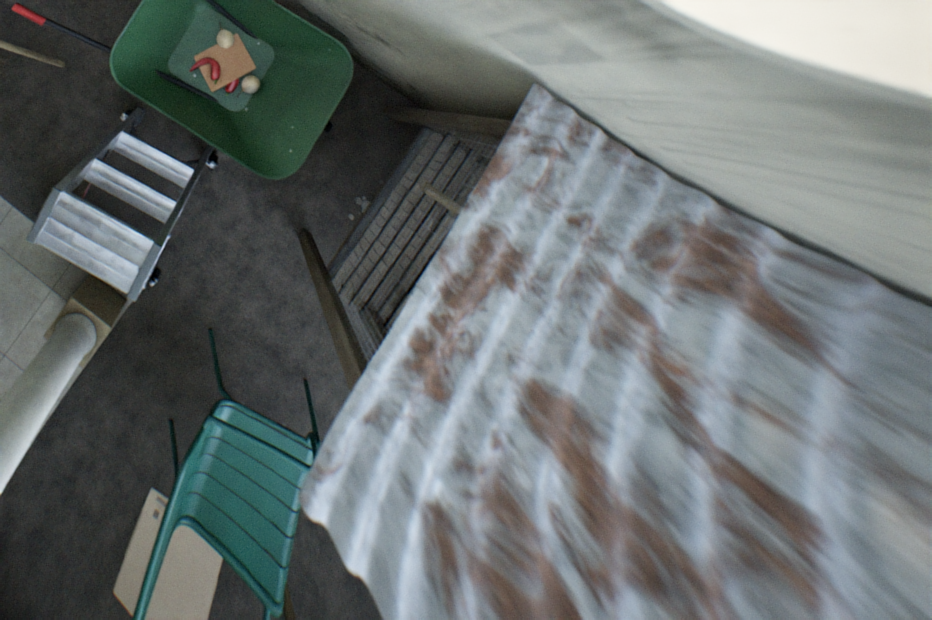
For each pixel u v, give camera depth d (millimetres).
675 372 1028
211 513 1871
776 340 1055
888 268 1064
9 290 2366
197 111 1987
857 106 682
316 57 1976
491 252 1038
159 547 1519
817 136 766
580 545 967
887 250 999
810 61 639
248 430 1890
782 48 639
